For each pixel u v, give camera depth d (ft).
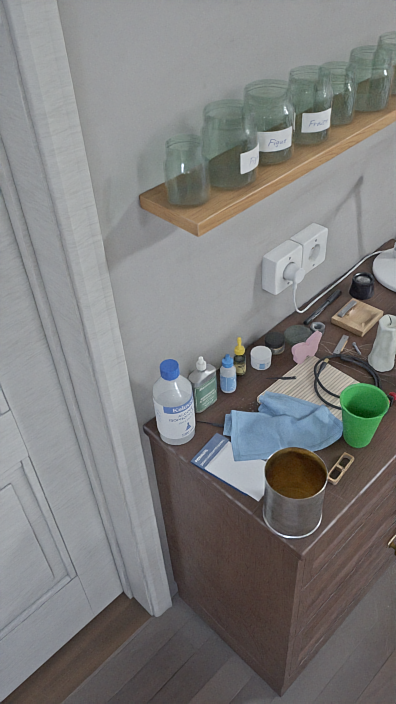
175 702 4.970
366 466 3.587
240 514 3.606
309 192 4.030
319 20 3.295
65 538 4.553
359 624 5.338
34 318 3.329
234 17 2.861
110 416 3.573
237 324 4.171
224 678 5.080
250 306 4.180
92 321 3.075
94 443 3.973
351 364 4.200
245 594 4.272
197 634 5.352
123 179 2.847
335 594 4.513
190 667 5.158
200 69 2.863
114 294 3.169
